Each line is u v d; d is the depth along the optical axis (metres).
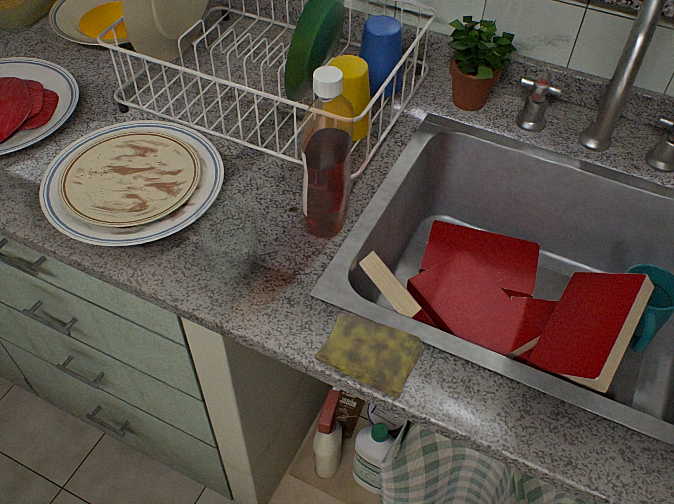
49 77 1.063
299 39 0.889
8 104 0.998
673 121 0.921
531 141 1.002
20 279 1.086
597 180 0.955
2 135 0.961
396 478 0.878
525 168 0.998
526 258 1.045
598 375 0.812
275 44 1.163
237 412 1.058
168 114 1.033
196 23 1.064
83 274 0.950
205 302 0.800
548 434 0.695
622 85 0.698
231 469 1.290
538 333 0.923
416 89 1.050
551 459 0.677
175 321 0.917
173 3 0.989
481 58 0.981
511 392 0.726
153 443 1.421
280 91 1.075
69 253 0.847
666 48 0.956
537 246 1.061
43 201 0.876
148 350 1.044
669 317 0.930
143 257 0.844
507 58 1.061
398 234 1.014
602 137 0.743
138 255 0.846
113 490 1.548
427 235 1.110
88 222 0.846
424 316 0.825
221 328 0.782
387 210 0.914
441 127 1.018
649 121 1.025
